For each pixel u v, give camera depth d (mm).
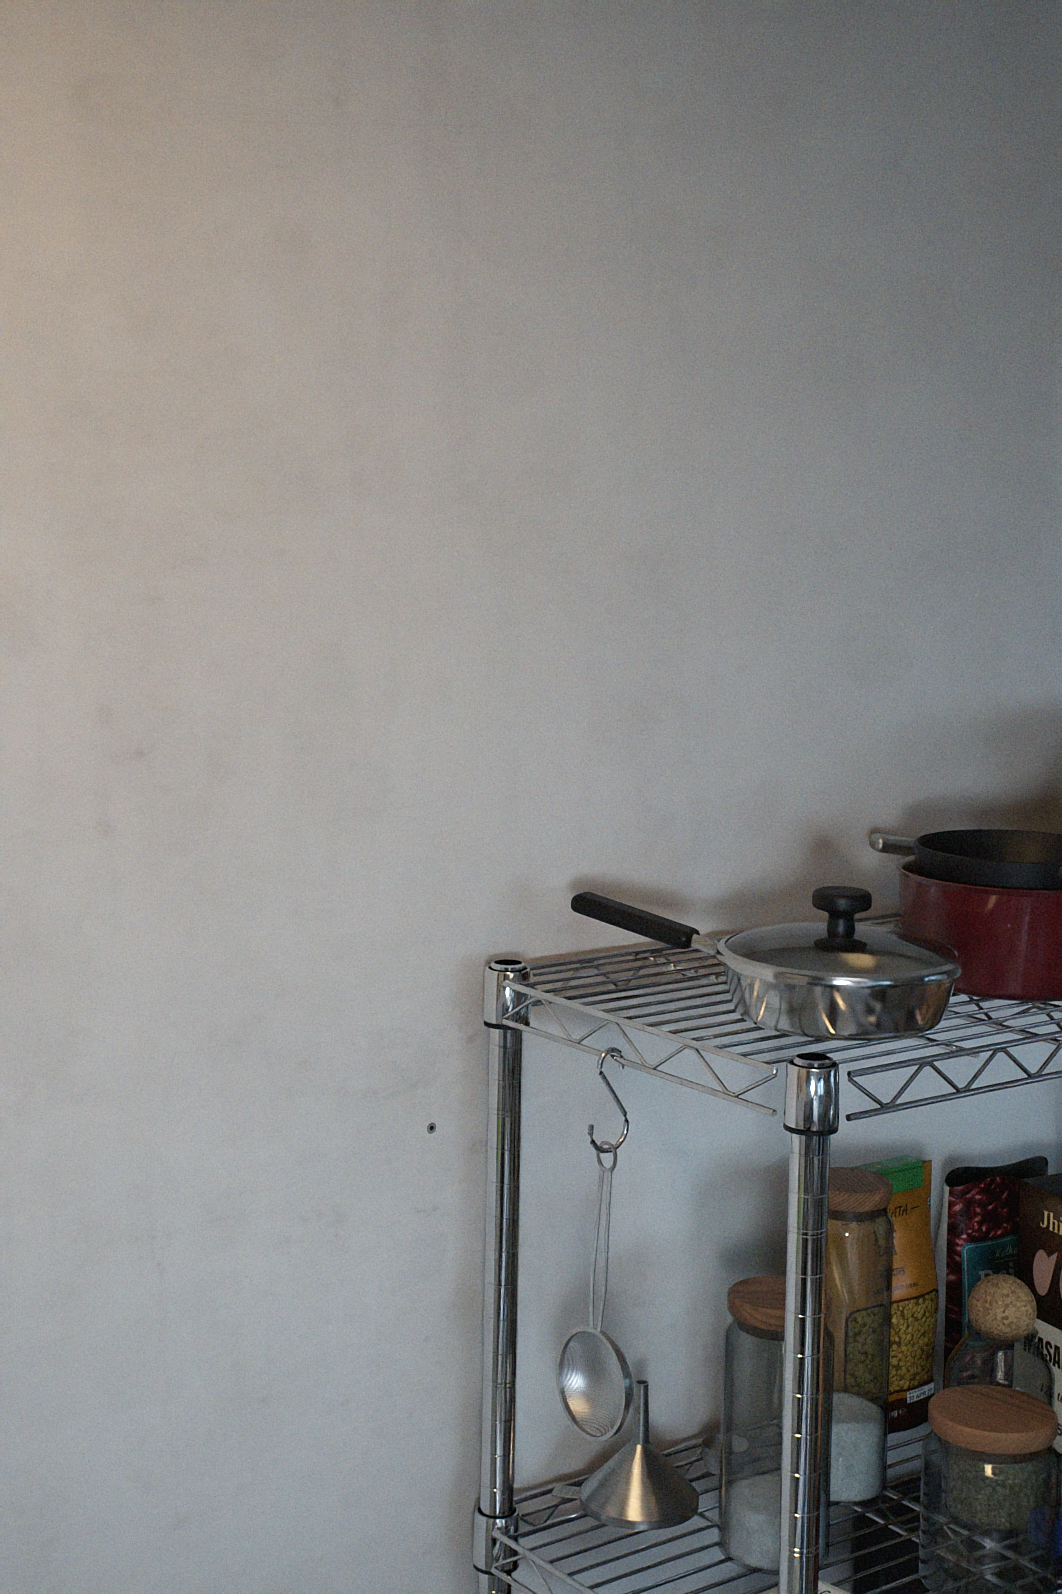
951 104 2021
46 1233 1641
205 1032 1695
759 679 1971
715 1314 2026
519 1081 1793
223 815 1683
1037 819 2196
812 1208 1537
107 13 1564
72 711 1605
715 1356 2032
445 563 1770
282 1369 1770
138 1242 1684
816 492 1984
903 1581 1762
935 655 2091
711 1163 2003
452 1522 1883
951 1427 1717
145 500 1618
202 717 1664
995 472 2108
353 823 1749
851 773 2047
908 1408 2009
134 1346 1693
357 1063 1776
